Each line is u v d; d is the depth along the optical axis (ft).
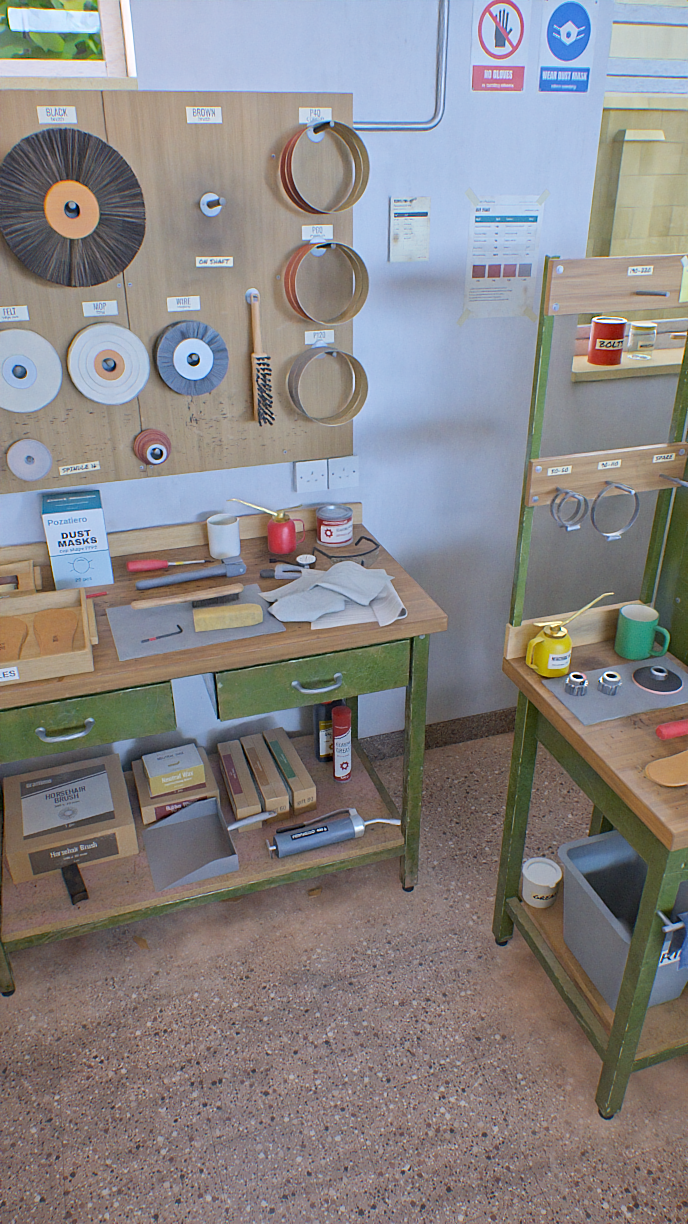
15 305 6.146
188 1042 6.438
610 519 8.965
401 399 7.596
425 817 8.614
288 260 6.604
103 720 5.915
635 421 8.499
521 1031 6.501
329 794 7.941
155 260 6.304
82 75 6.239
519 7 6.424
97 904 6.787
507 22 6.446
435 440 7.890
